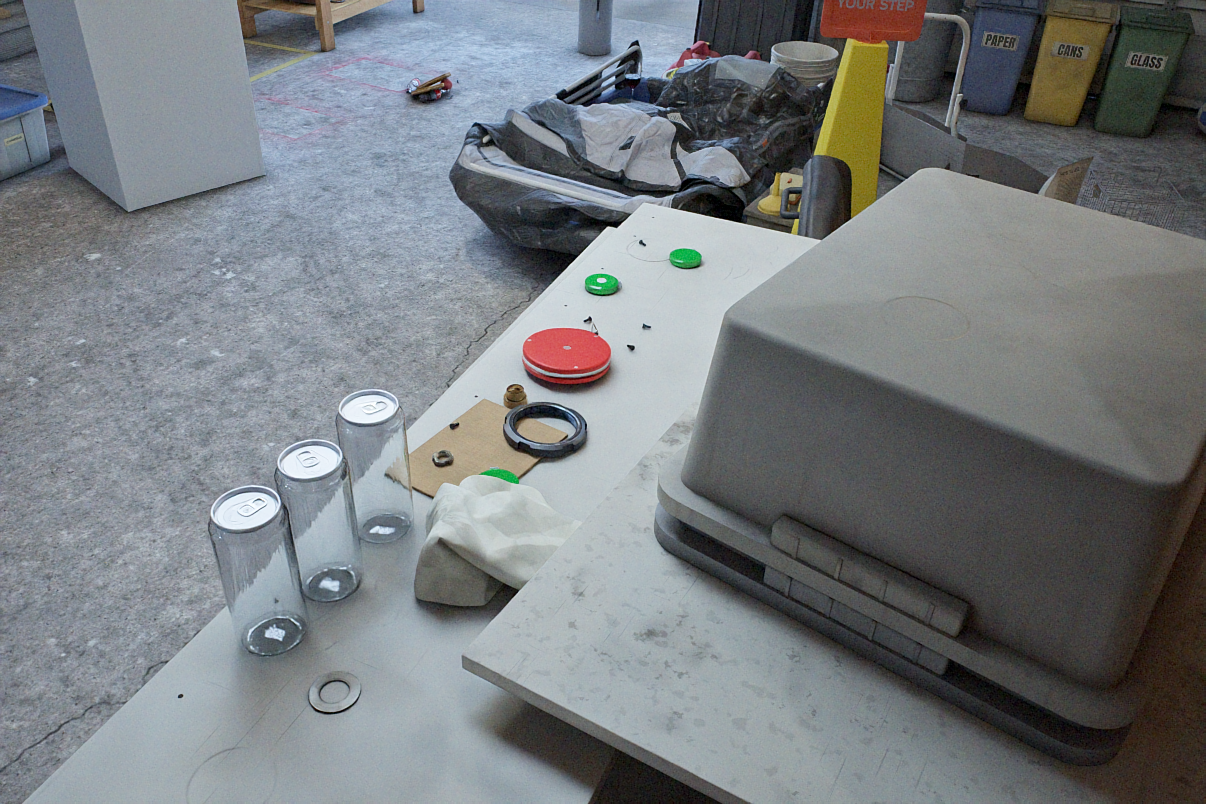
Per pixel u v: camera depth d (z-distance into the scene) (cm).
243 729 85.5
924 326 84.1
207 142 412.7
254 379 310.6
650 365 133.2
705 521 91.4
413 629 95.0
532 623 88.9
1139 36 483.1
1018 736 80.2
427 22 639.0
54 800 79.6
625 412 124.4
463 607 97.5
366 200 419.2
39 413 293.2
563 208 334.6
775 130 378.9
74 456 277.7
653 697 82.8
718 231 166.8
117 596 236.4
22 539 250.8
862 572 83.0
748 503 90.1
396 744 84.7
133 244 380.8
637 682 84.0
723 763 77.9
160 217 400.3
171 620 230.9
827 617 87.7
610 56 592.3
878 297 88.0
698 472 92.4
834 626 87.4
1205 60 528.9
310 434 289.0
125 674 218.2
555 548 100.0
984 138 500.7
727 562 92.7
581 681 83.9
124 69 378.0
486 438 118.6
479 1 684.7
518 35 621.7
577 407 125.0
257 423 292.5
